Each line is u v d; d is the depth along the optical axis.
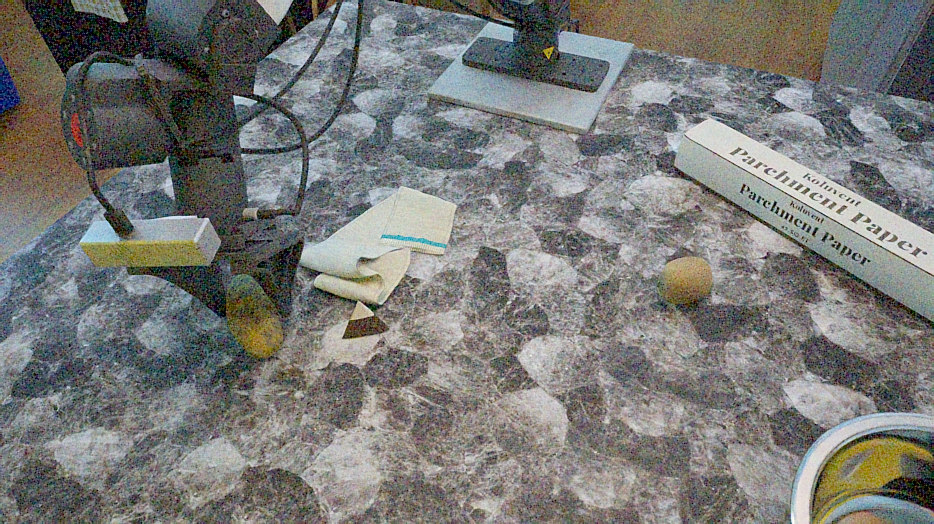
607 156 0.746
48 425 0.533
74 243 0.683
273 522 0.470
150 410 0.539
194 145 0.467
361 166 0.753
